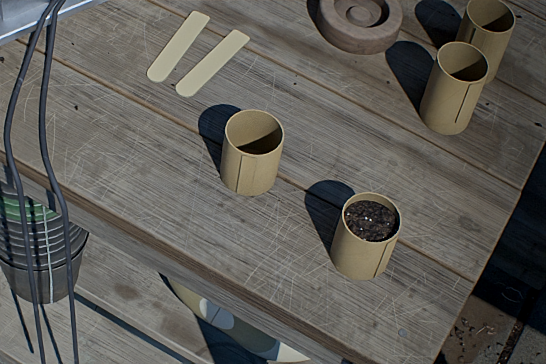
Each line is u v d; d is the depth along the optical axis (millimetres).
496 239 891
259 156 863
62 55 994
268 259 876
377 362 826
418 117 963
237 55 998
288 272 869
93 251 1464
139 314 1412
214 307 1322
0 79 977
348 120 958
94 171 921
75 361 1160
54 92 969
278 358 1328
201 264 875
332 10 999
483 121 961
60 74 981
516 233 1679
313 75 988
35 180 937
